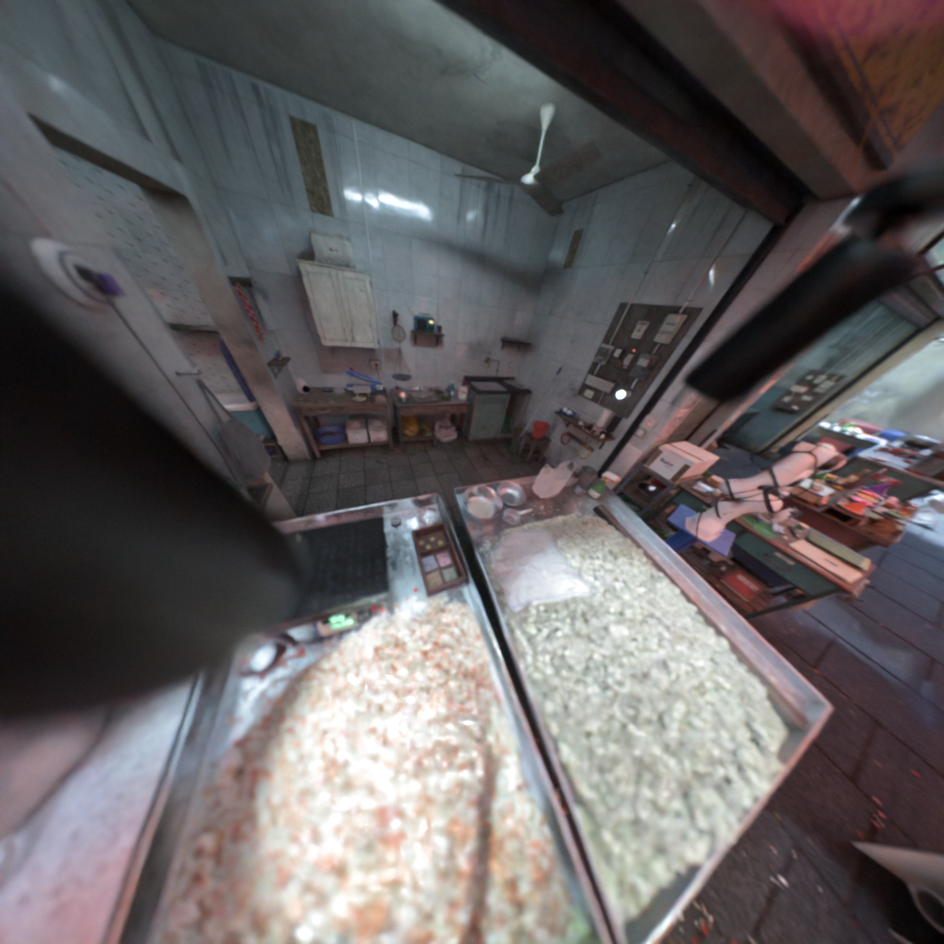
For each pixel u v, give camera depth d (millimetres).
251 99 1459
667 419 1819
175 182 1231
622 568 911
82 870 443
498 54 1078
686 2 512
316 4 993
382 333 2569
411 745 483
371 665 632
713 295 1478
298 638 748
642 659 673
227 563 122
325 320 2115
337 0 968
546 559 919
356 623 749
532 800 561
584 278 2290
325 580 684
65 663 79
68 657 80
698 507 1755
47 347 65
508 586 856
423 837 402
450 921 380
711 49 588
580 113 1318
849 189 991
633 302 1915
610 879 487
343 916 337
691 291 1572
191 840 465
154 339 955
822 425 4051
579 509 1355
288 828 398
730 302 1402
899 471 2605
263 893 359
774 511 1183
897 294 2118
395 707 531
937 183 243
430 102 1403
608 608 781
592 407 2434
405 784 440
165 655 110
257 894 367
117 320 823
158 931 410
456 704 598
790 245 1192
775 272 1247
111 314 806
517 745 640
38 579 66
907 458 2948
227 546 123
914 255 265
